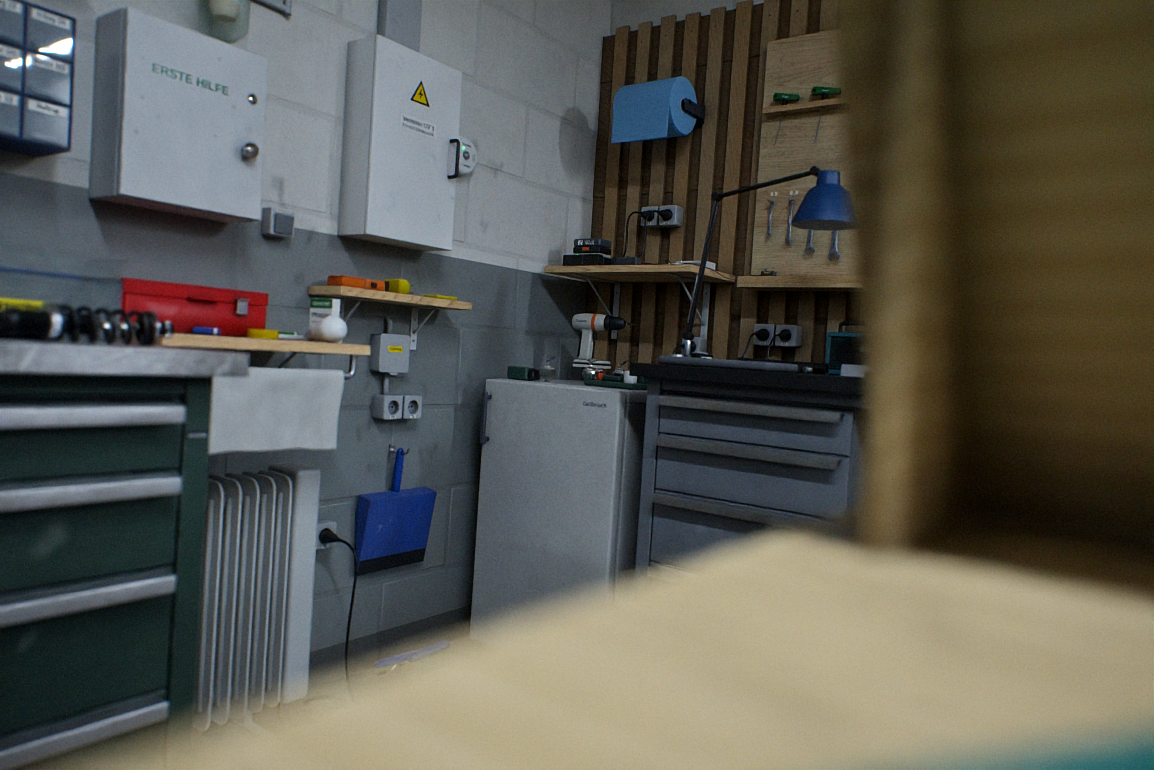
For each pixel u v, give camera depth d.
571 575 2.328
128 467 1.156
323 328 1.770
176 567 1.224
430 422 2.475
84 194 1.671
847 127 0.372
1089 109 0.319
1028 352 0.373
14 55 1.440
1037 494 0.402
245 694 1.771
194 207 1.720
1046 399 0.378
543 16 2.765
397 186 2.160
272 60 1.982
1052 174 0.336
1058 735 0.170
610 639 0.209
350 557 2.270
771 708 0.173
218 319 1.715
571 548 2.329
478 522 2.541
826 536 0.355
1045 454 0.391
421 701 0.165
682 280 2.607
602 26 3.033
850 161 0.378
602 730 0.158
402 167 2.169
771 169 2.585
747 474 1.991
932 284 0.343
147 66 1.627
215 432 1.565
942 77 0.333
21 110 1.456
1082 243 0.341
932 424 0.359
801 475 1.912
